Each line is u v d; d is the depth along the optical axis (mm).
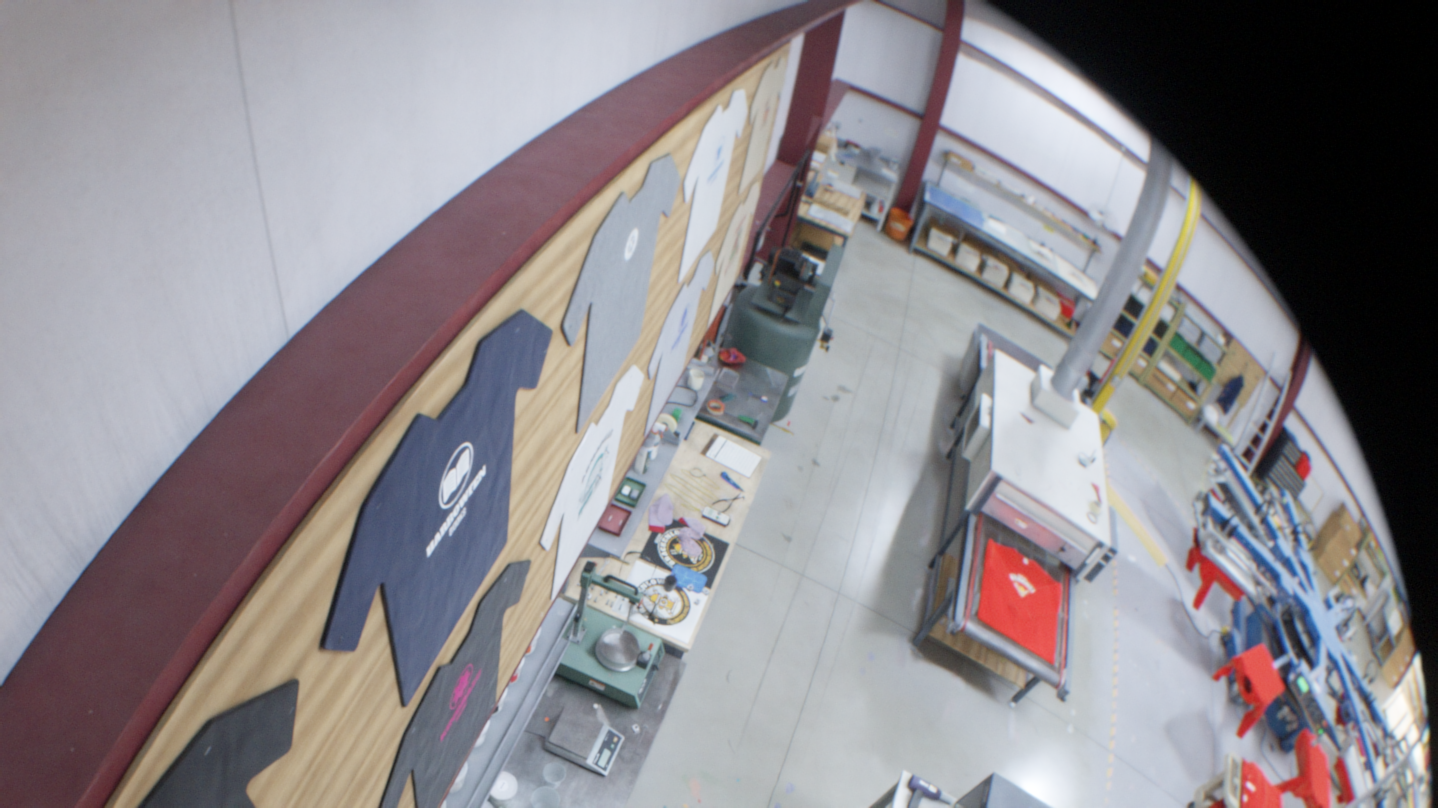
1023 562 4426
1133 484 5923
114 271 732
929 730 4891
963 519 4635
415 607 1562
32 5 327
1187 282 4917
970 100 4951
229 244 874
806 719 4903
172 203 738
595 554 3739
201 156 721
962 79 4698
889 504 5554
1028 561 4432
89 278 705
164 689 931
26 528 835
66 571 941
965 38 3930
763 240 5211
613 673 3809
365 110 910
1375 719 3805
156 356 884
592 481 2562
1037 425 4362
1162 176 1875
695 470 4448
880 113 5963
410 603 1525
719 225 2620
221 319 955
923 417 5953
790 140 4219
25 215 567
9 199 533
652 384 2826
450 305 1141
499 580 2051
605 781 3761
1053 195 5465
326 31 712
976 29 3593
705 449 4508
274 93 737
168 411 966
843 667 5037
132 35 483
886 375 6130
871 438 5807
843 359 6169
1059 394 4242
